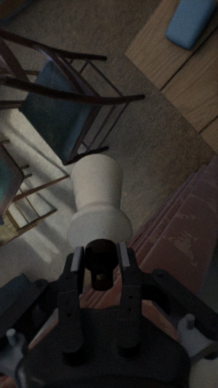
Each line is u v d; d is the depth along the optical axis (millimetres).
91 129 1508
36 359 91
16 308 120
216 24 362
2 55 518
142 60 453
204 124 435
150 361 88
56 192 1915
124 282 139
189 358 90
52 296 140
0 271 3223
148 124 1291
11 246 2717
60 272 2321
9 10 1444
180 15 358
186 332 108
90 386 58
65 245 2108
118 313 109
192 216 558
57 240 2148
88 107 942
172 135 1241
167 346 95
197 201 635
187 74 419
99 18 1214
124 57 1226
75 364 88
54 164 1811
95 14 1216
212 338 100
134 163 1425
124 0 1108
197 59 400
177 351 92
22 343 105
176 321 125
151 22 416
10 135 1986
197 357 97
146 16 1086
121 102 1056
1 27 1618
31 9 1421
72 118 983
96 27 1243
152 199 1447
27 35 1515
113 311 118
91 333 105
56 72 950
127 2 1104
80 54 1093
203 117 432
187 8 349
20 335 110
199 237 499
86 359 91
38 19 1421
